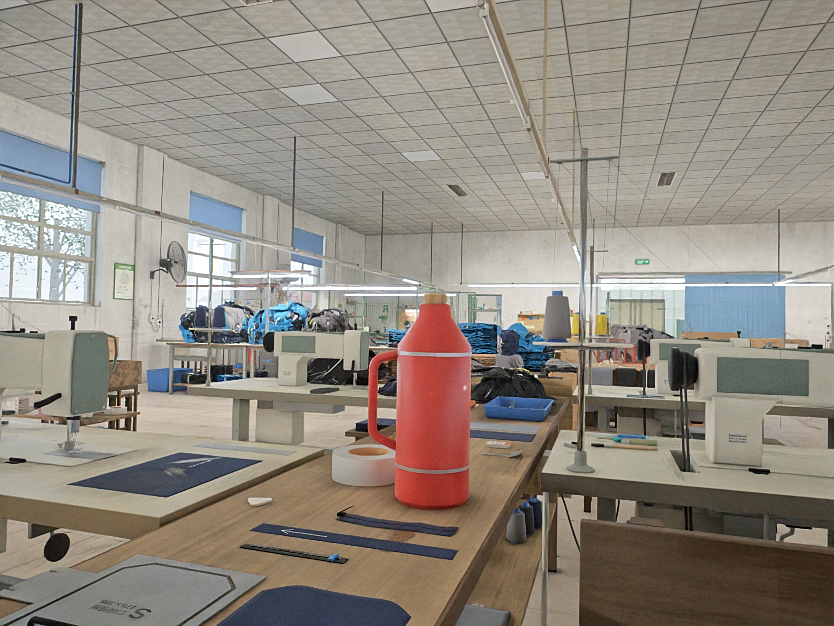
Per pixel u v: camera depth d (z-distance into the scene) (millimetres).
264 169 11495
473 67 6809
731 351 1341
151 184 10199
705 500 1138
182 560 740
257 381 3052
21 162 8114
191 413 6814
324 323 7918
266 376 9034
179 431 5678
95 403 1313
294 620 594
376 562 746
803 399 1293
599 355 10753
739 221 15860
